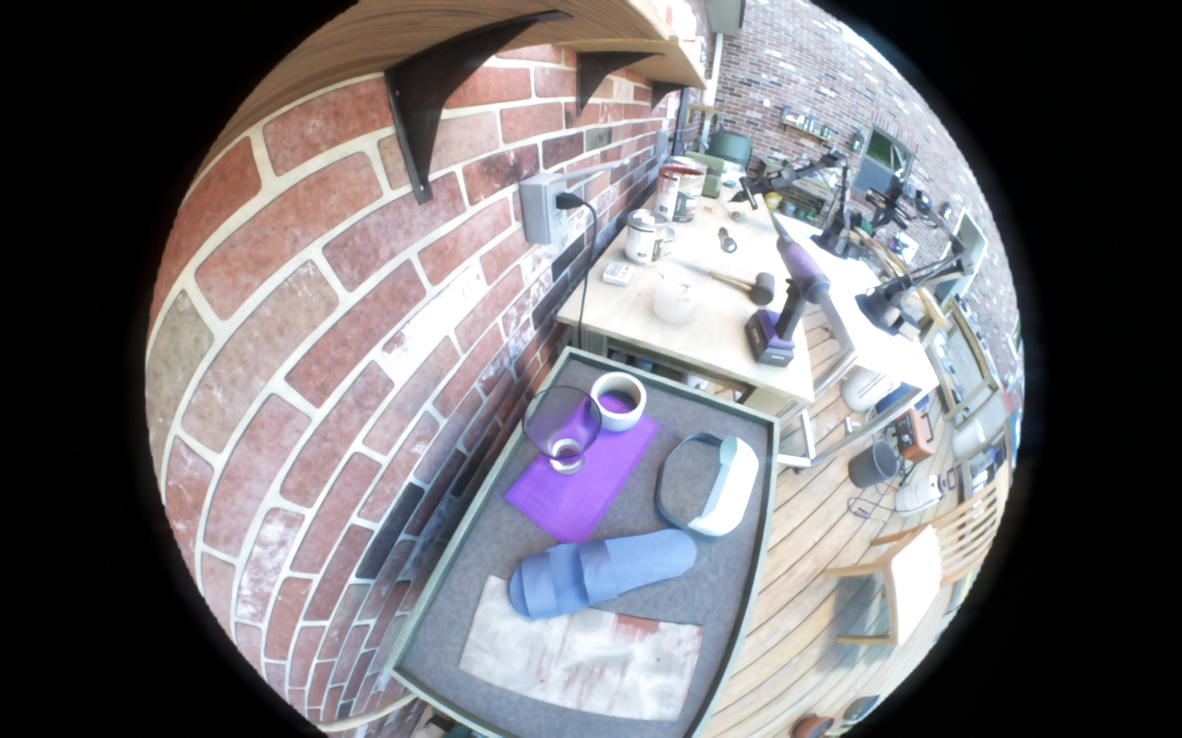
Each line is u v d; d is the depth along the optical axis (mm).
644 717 201
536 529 372
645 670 249
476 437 563
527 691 229
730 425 470
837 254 854
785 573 927
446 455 476
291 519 190
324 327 207
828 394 1506
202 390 89
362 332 251
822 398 1488
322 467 232
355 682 245
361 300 237
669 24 289
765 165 2647
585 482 412
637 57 313
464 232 340
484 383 530
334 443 245
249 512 135
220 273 87
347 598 271
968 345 1037
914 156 1284
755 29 1302
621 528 374
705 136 2902
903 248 1275
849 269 803
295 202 129
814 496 1129
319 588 221
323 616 217
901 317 563
